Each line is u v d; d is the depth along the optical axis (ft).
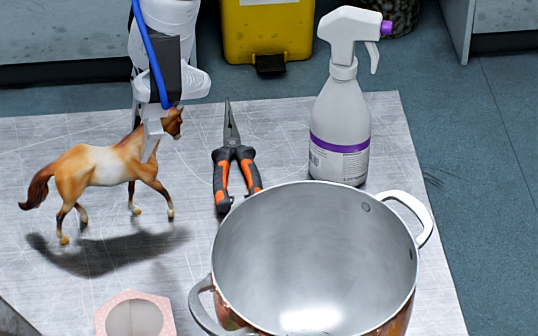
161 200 5.198
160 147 5.459
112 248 4.981
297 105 5.687
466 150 9.991
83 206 5.169
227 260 4.307
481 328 8.552
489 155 9.945
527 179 9.726
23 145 5.467
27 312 4.719
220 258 4.236
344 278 4.515
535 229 9.298
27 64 10.526
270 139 5.502
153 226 5.078
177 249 4.978
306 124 5.582
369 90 10.590
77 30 10.164
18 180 5.291
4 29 10.076
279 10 10.510
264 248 4.454
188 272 4.881
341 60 4.882
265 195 4.316
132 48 4.373
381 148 5.456
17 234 5.041
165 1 4.146
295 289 4.548
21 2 9.927
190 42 4.362
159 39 4.239
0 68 10.521
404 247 4.215
